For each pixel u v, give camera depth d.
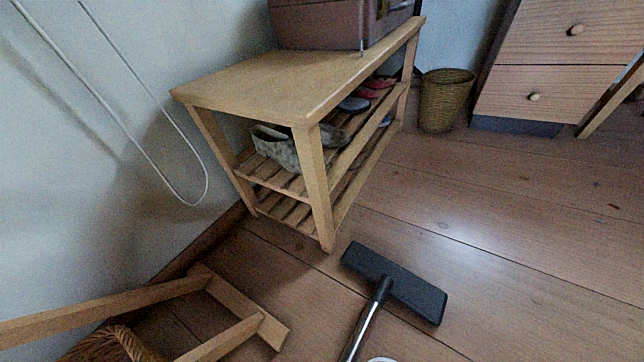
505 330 0.468
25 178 0.355
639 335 0.446
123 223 0.481
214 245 0.699
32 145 0.351
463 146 0.941
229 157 0.592
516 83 0.818
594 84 0.729
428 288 0.509
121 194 0.462
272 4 0.571
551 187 0.729
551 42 0.715
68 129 0.377
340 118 0.745
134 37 0.414
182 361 0.341
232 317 0.542
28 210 0.367
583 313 0.478
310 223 0.641
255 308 0.526
